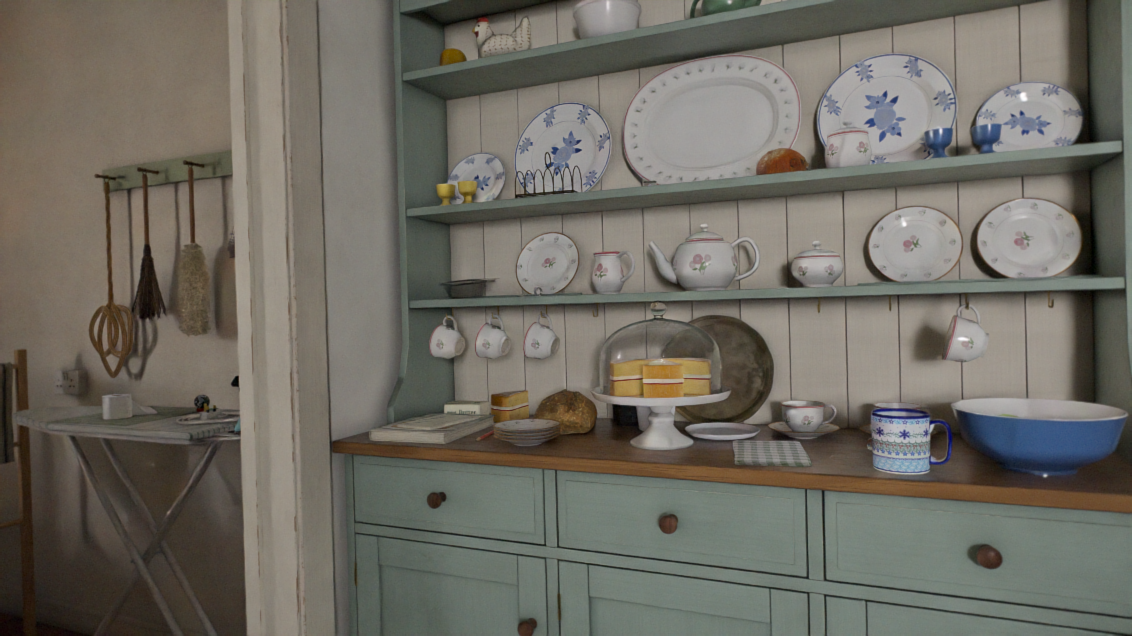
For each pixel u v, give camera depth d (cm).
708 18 149.1
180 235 246.5
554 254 185.0
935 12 146.0
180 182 246.0
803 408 146.7
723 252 153.6
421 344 186.0
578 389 184.4
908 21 150.4
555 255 184.8
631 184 177.6
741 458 128.4
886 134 151.2
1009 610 109.3
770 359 163.0
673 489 130.2
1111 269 128.4
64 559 276.0
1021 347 144.7
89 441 268.5
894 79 152.5
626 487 133.8
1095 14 134.3
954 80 148.7
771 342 164.6
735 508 125.7
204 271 233.5
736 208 167.2
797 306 162.1
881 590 116.5
